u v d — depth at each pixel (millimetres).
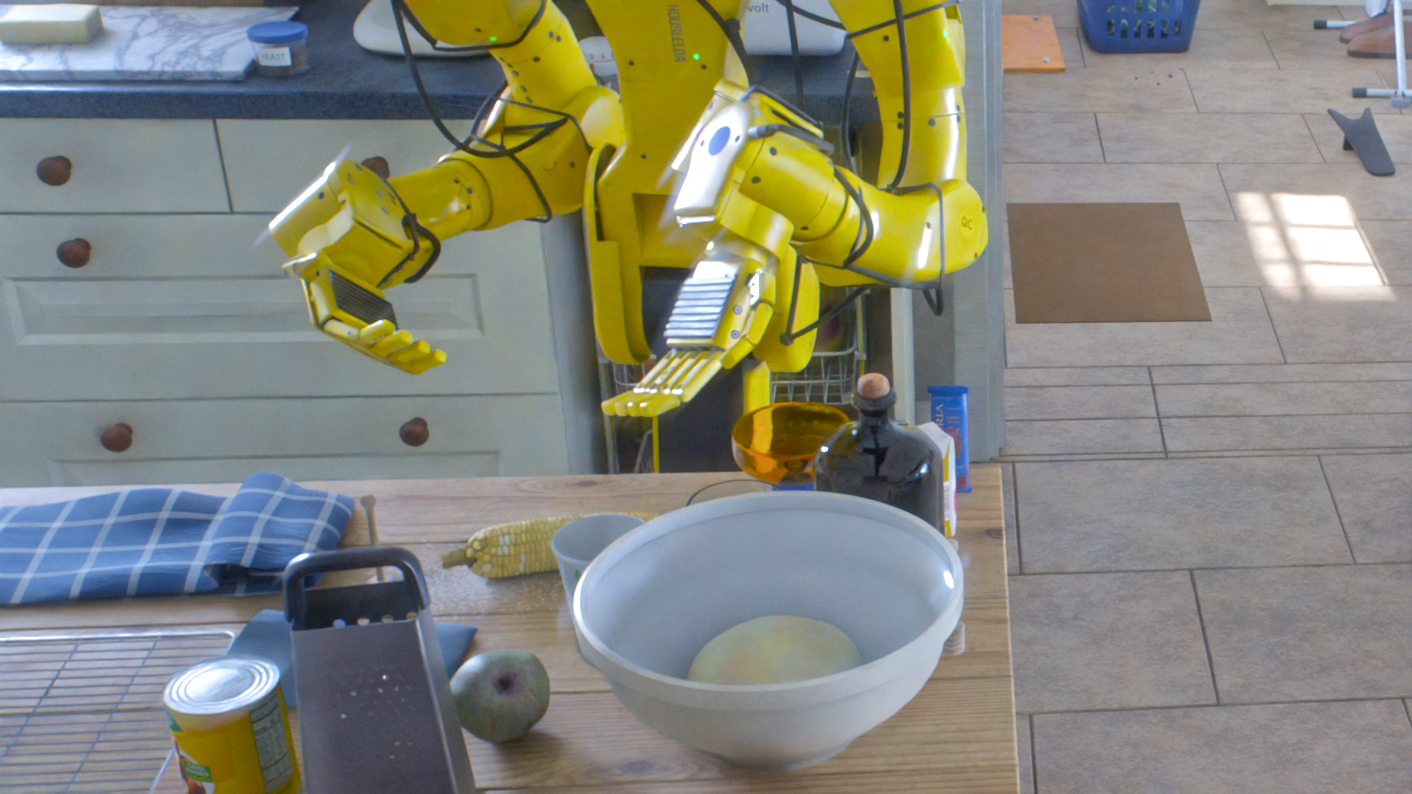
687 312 1741
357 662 1403
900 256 1981
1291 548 3561
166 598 1743
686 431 2308
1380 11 6390
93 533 1812
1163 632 3301
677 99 2125
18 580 1739
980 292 3619
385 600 1451
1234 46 6210
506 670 1570
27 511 1837
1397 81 5990
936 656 1572
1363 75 6023
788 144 1759
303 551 1771
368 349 1858
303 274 1819
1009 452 3816
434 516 1890
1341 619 3366
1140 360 4203
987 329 3655
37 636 1684
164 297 2831
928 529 1656
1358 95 5819
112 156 2729
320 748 1420
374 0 2970
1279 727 3087
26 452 2899
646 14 2072
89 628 1702
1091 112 5588
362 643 1399
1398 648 3299
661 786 1556
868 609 1689
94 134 2712
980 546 1897
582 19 3054
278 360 2894
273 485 1853
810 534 1700
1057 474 3750
